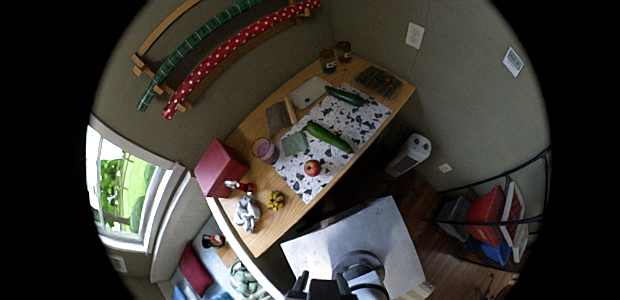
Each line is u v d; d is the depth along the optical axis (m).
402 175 1.160
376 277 0.219
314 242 0.429
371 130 0.535
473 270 0.574
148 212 0.417
